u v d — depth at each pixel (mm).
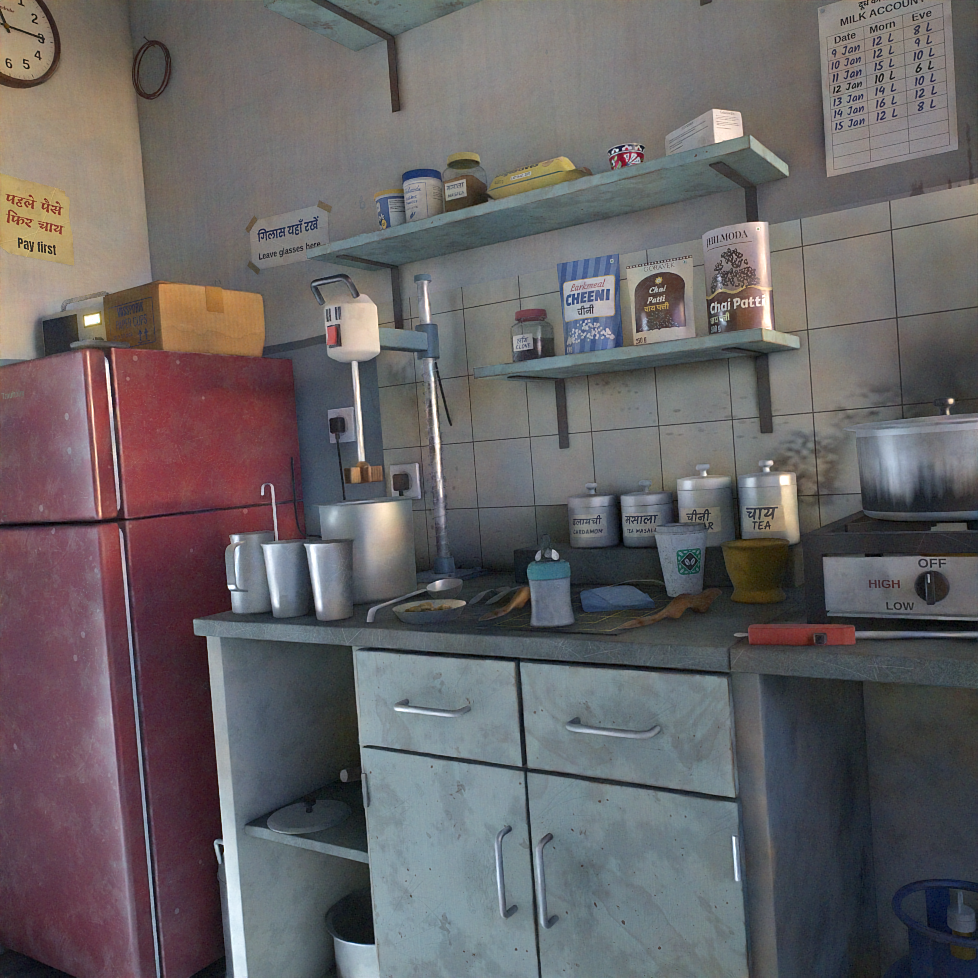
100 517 1870
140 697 1927
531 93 1950
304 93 2302
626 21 1823
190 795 2015
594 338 1735
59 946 2037
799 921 1261
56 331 2281
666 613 1359
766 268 1575
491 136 2011
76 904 1990
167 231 2620
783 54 1662
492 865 1388
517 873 1364
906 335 1571
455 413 2098
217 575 2105
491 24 1993
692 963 1218
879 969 1654
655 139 1805
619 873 1270
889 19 1562
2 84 2324
